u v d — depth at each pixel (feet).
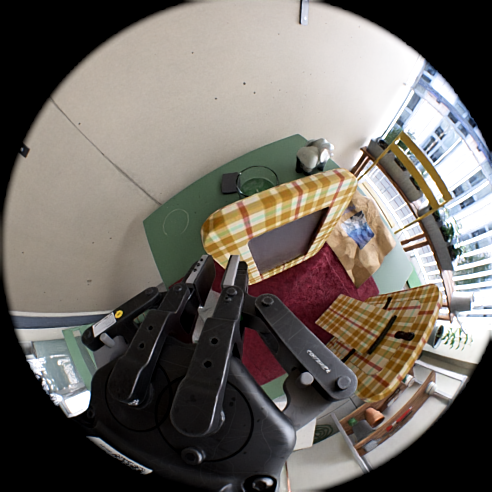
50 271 0.618
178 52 0.269
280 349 0.167
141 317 1.709
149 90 0.420
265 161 1.215
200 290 0.286
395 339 0.310
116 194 0.912
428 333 0.189
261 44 0.373
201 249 1.040
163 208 1.159
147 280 2.731
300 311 0.881
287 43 0.374
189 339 0.216
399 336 0.298
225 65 0.494
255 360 0.811
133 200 1.110
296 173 1.164
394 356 0.251
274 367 0.789
